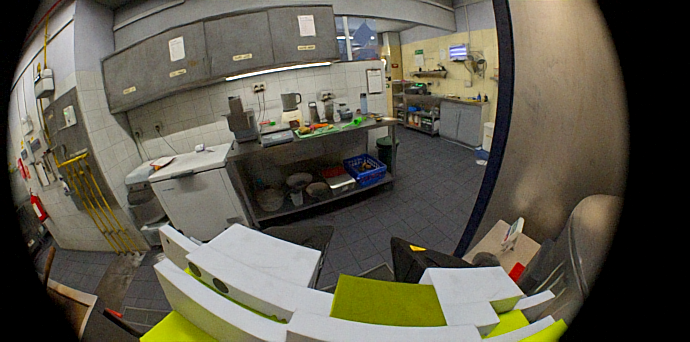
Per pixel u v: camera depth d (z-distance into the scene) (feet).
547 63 0.710
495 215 1.477
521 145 1.142
